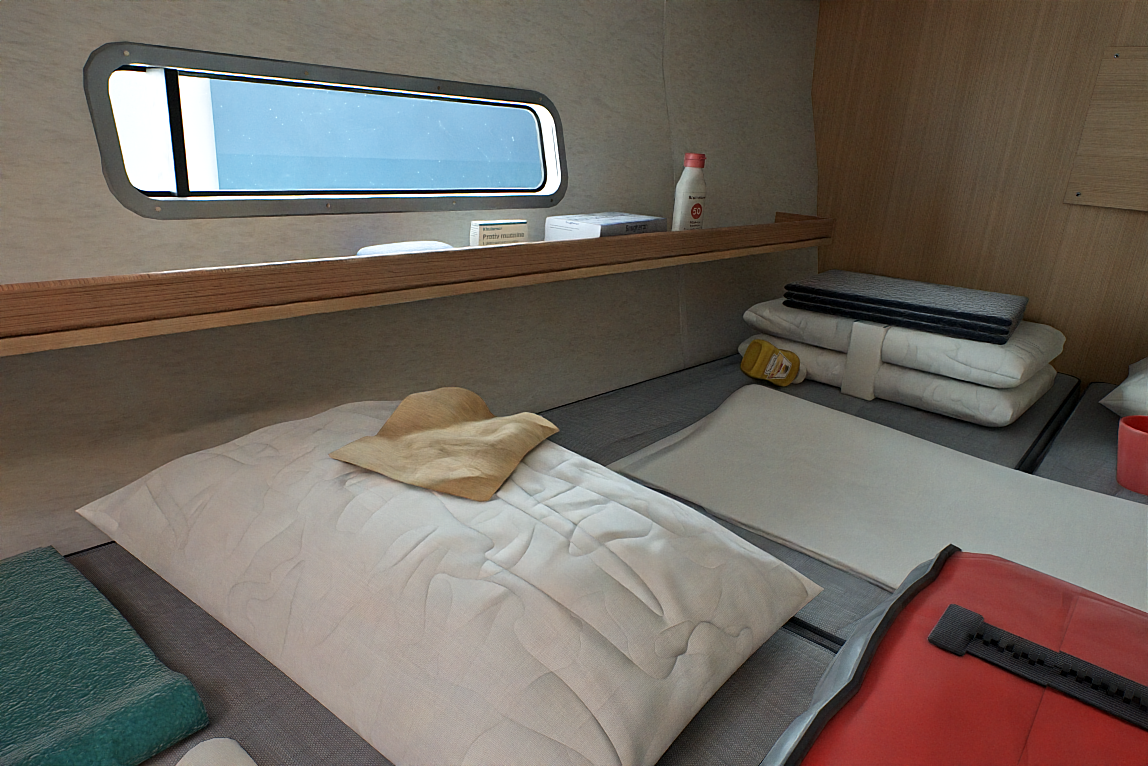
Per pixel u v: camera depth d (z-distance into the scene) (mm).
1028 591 297
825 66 1949
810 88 1980
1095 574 845
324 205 1005
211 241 910
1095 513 939
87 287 664
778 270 1915
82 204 808
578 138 1350
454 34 1152
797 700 638
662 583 550
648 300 1536
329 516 579
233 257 930
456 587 504
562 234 1225
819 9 1929
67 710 540
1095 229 1648
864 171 1940
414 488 606
